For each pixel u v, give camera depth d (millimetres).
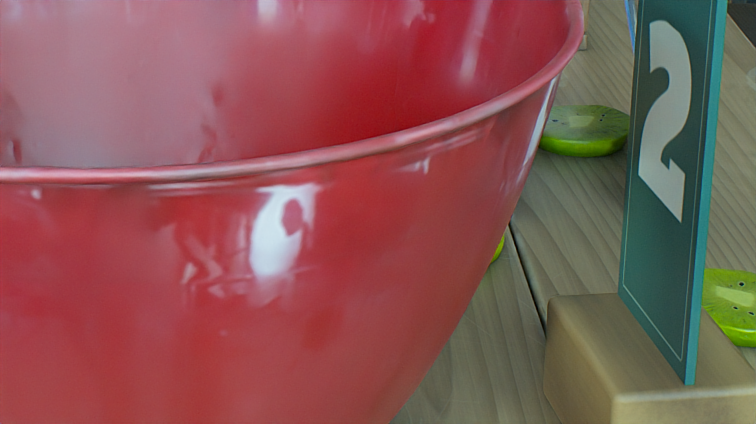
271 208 469
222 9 718
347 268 491
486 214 526
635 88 611
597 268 742
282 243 476
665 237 590
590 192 813
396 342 525
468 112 488
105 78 723
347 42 695
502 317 704
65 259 470
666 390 576
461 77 651
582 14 564
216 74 719
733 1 3145
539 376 662
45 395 498
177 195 461
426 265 512
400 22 679
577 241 766
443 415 637
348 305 499
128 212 462
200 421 507
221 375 497
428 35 668
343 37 696
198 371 494
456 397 648
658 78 590
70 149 719
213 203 464
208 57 720
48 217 464
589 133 854
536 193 812
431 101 663
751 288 705
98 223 464
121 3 723
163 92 722
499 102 495
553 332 631
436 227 505
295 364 504
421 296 519
